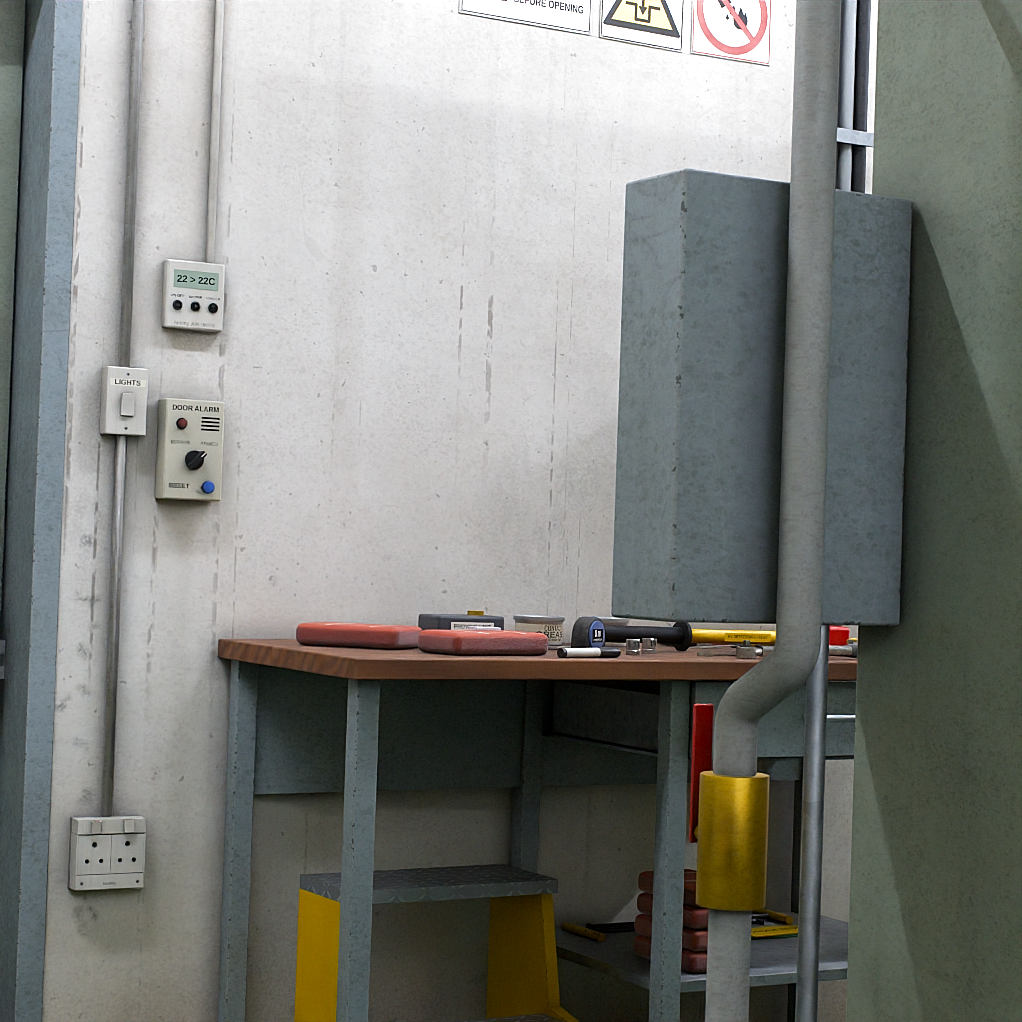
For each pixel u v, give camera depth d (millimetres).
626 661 3650
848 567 1974
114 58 3835
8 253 3905
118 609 3815
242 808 3887
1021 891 1855
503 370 4220
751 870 1943
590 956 3942
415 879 3844
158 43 3876
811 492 1881
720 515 1905
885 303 1996
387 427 4097
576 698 4102
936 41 2001
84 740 3806
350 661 3420
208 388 3921
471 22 4187
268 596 3977
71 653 3795
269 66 3980
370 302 4080
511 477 4228
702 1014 4445
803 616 1878
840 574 1970
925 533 1985
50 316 3772
